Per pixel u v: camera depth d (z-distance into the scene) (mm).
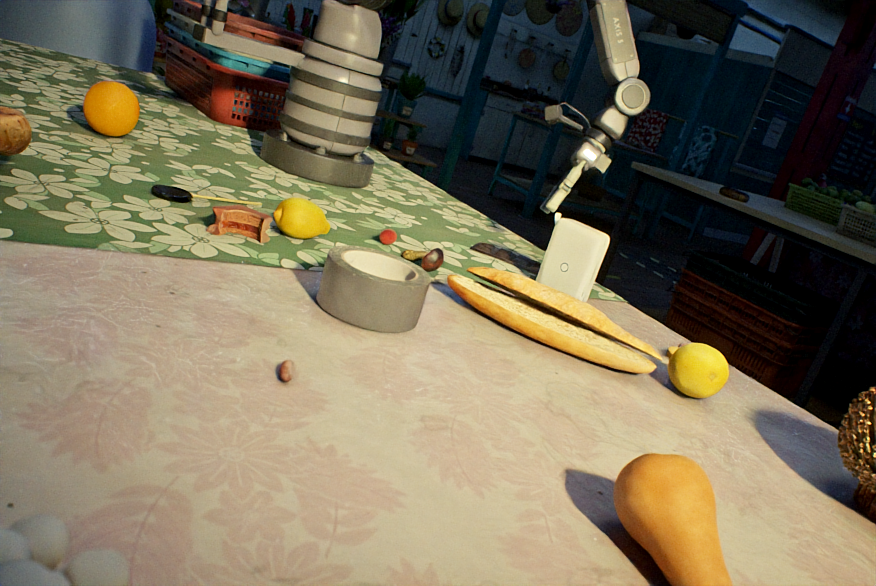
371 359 660
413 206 1330
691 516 462
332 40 1243
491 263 1112
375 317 714
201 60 1529
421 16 8201
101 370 508
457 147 5599
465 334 794
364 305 709
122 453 431
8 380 464
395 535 436
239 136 1456
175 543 376
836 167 9787
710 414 791
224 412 505
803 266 4272
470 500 495
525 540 471
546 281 1047
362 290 705
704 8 6344
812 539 591
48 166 896
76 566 246
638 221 7176
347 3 1238
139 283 662
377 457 510
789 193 3556
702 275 3147
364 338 700
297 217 896
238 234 874
